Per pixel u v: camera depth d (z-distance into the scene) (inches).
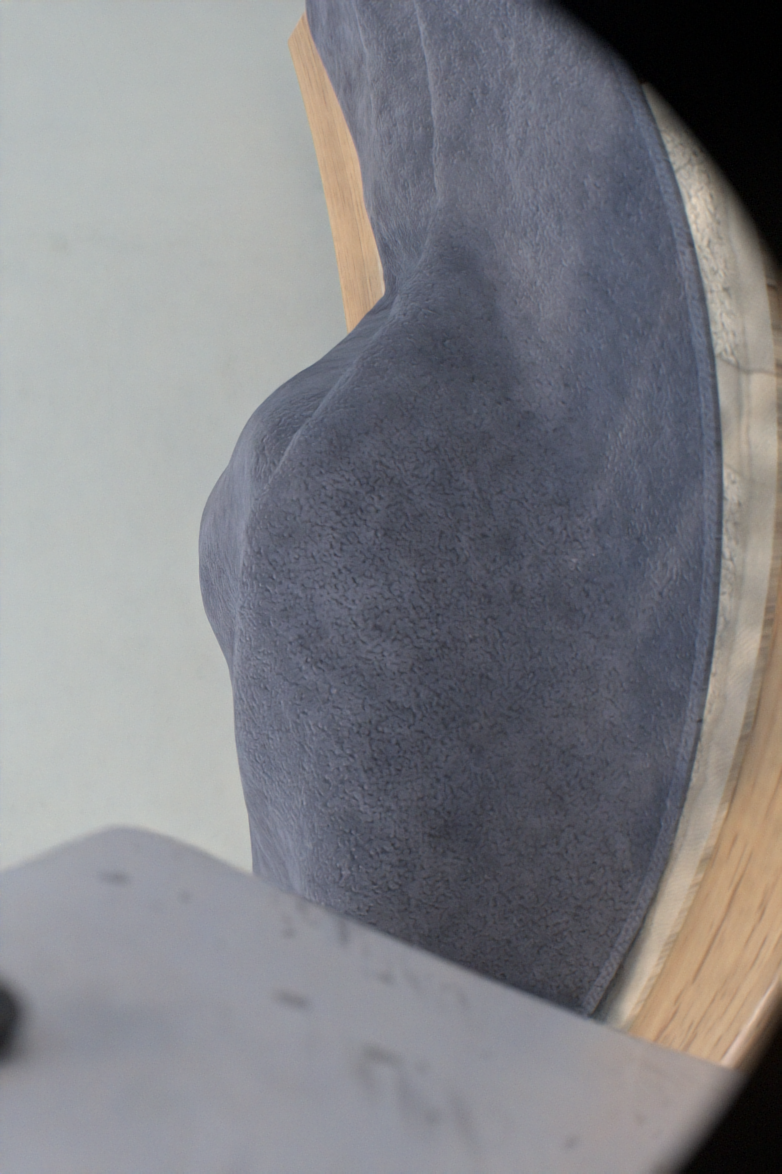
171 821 16.89
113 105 11.52
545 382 5.13
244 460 7.44
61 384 13.69
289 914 2.01
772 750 3.02
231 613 9.41
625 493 4.50
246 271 12.61
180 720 15.97
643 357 3.81
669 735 4.14
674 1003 3.83
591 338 4.41
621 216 3.40
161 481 14.22
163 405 13.70
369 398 5.74
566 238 4.16
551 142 3.75
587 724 4.94
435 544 5.51
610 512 4.72
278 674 6.34
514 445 5.33
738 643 3.31
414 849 5.35
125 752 16.33
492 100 4.33
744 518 3.09
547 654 5.18
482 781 5.25
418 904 5.27
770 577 2.89
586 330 4.43
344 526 5.76
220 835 16.94
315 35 8.25
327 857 5.85
